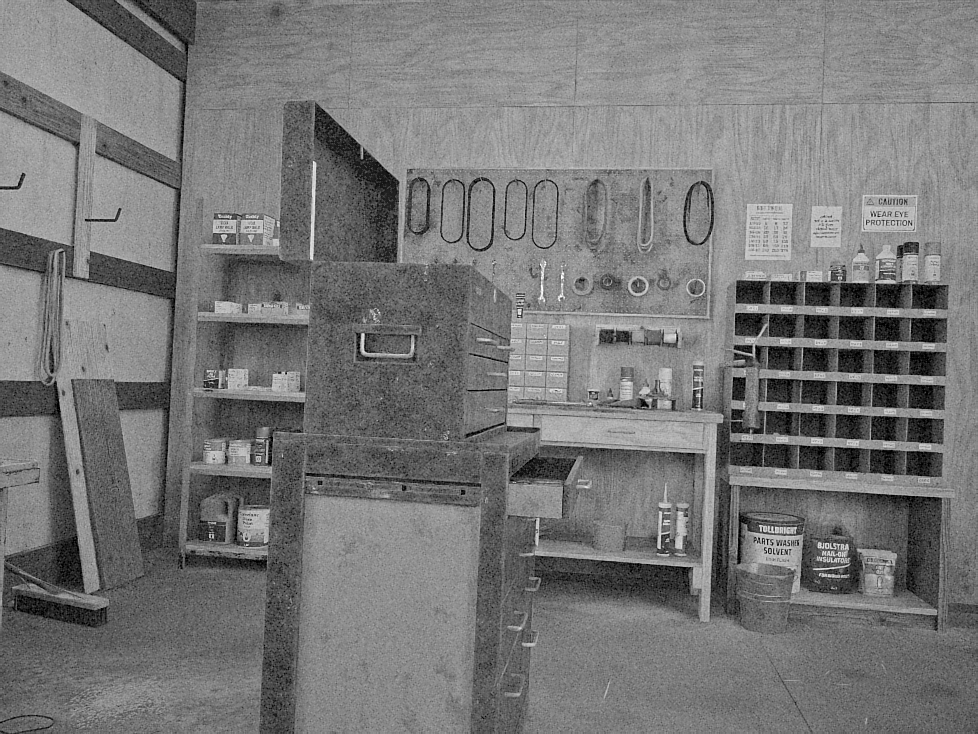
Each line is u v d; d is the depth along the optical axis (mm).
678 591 4078
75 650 2864
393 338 1617
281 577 1612
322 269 1625
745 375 3806
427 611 1578
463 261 4312
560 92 4281
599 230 4205
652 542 4012
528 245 4260
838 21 4071
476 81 4353
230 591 3716
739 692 2742
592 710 2536
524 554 1818
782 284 3900
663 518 3687
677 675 2879
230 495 4272
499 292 1978
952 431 3940
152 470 4507
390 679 1586
